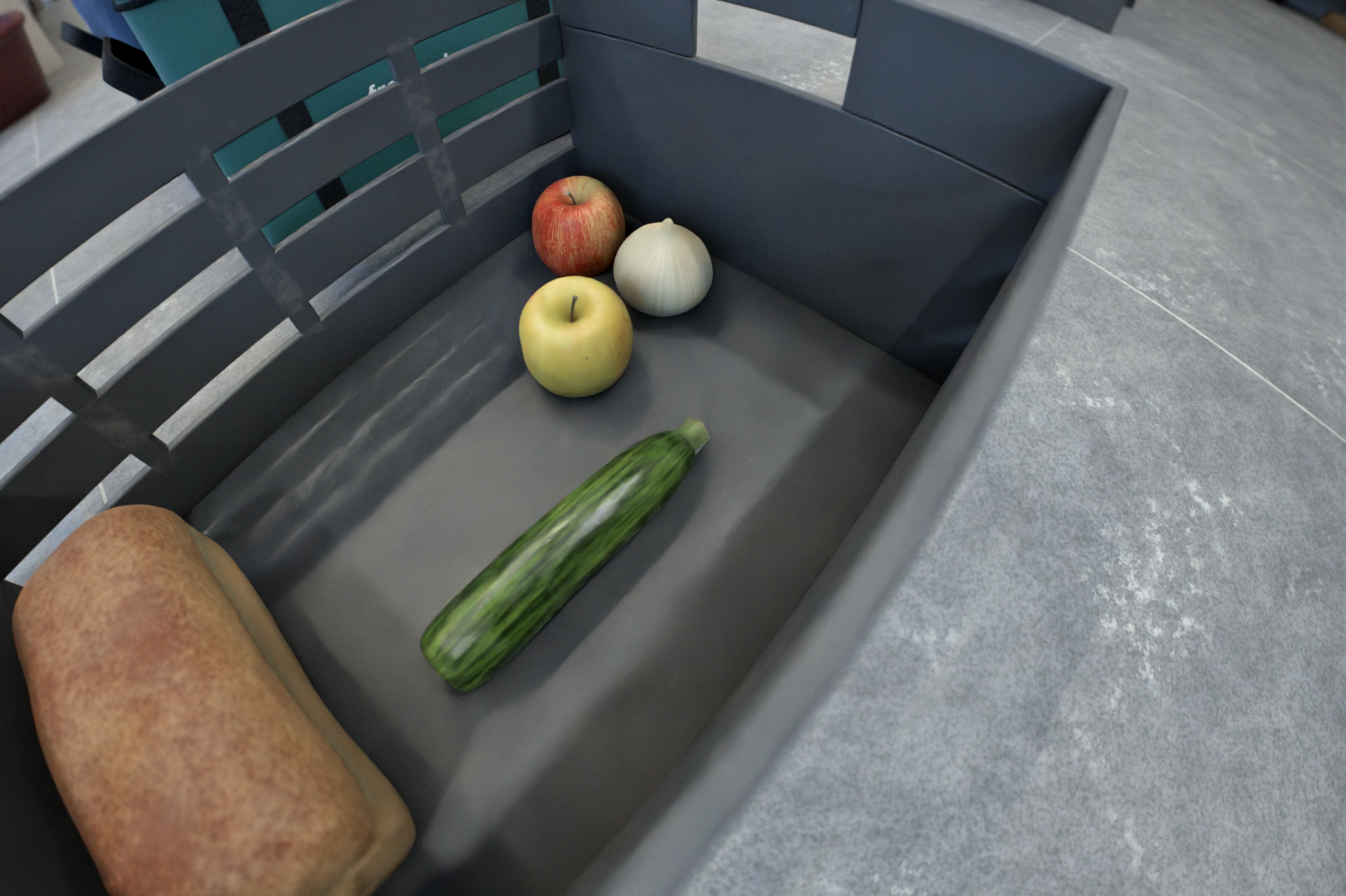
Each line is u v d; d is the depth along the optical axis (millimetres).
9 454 359
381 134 308
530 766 259
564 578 277
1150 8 1158
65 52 1184
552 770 258
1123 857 226
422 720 269
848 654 72
